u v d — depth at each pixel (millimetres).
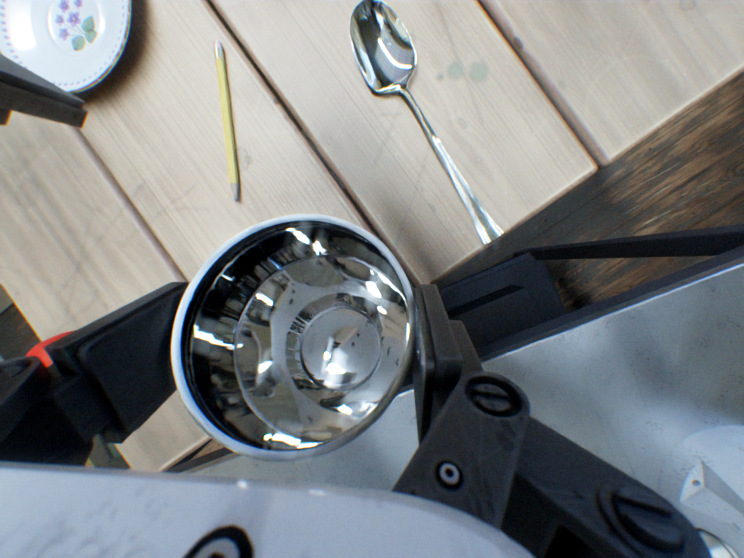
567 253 662
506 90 216
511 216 222
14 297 281
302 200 241
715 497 237
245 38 236
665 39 201
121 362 69
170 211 255
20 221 274
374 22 210
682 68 202
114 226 263
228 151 236
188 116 247
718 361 258
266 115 239
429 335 62
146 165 254
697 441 257
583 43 208
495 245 985
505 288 829
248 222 247
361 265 115
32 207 271
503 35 219
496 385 51
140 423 75
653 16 201
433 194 228
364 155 232
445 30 218
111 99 254
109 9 236
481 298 838
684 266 923
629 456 273
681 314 259
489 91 217
